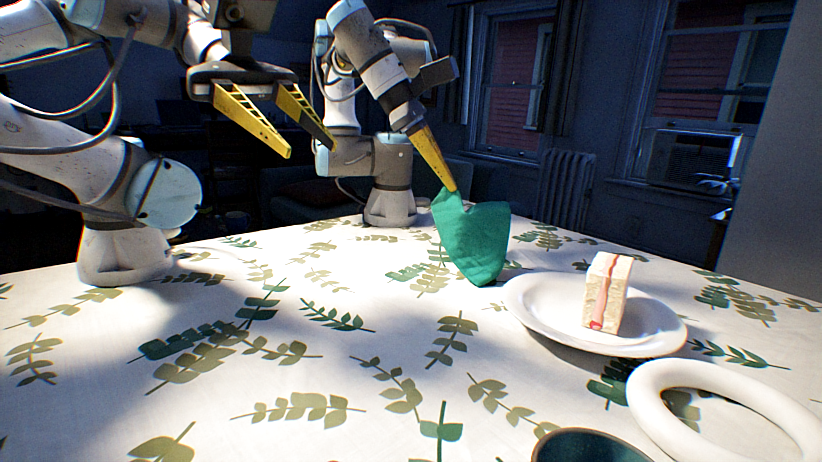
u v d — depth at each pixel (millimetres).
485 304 624
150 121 3856
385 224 952
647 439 387
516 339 537
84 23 452
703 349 537
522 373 471
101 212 471
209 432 369
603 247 899
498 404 422
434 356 493
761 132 1123
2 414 376
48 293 588
